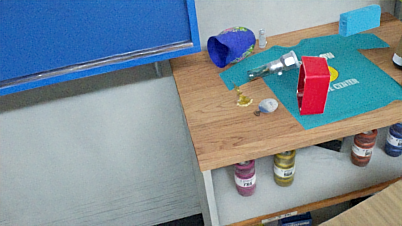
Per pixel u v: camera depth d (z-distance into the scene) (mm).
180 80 1001
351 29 1049
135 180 1415
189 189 1518
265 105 845
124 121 1223
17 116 1124
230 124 829
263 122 820
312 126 785
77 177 1340
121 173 1375
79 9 791
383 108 804
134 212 1536
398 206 599
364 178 997
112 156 1311
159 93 1181
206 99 916
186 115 876
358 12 1028
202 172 790
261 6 1065
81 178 1347
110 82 1118
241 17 1074
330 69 942
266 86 926
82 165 1308
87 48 851
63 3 776
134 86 1145
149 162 1370
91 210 1470
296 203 965
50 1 767
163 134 1297
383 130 1129
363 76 902
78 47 845
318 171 1038
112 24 828
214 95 925
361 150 985
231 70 1001
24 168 1260
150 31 857
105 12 807
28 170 1270
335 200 960
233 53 969
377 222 583
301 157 1088
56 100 1118
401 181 638
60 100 1121
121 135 1259
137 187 1443
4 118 1118
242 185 966
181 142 1340
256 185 1028
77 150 1260
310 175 1031
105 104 1165
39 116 1141
